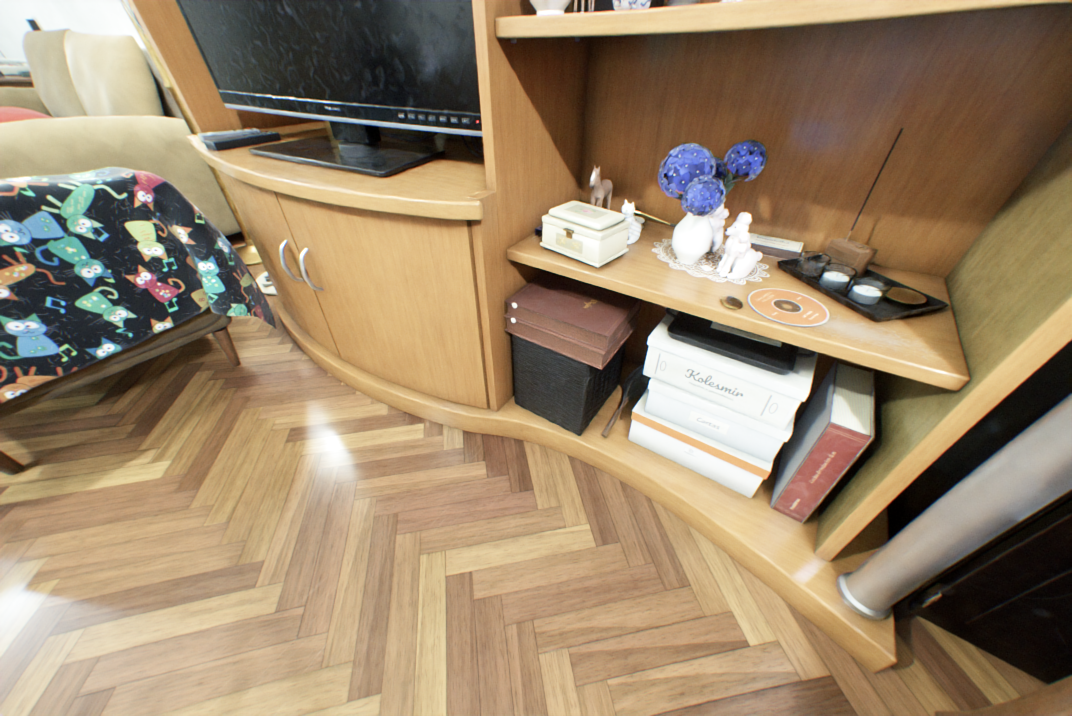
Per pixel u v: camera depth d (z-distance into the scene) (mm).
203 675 713
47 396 1025
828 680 694
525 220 881
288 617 774
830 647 729
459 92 769
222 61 1054
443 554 860
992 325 527
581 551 861
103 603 810
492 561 847
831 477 735
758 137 770
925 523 579
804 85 700
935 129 647
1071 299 425
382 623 761
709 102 786
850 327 609
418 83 803
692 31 493
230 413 1200
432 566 841
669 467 938
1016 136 612
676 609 772
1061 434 442
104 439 1133
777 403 734
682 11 489
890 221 728
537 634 743
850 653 716
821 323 615
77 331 989
